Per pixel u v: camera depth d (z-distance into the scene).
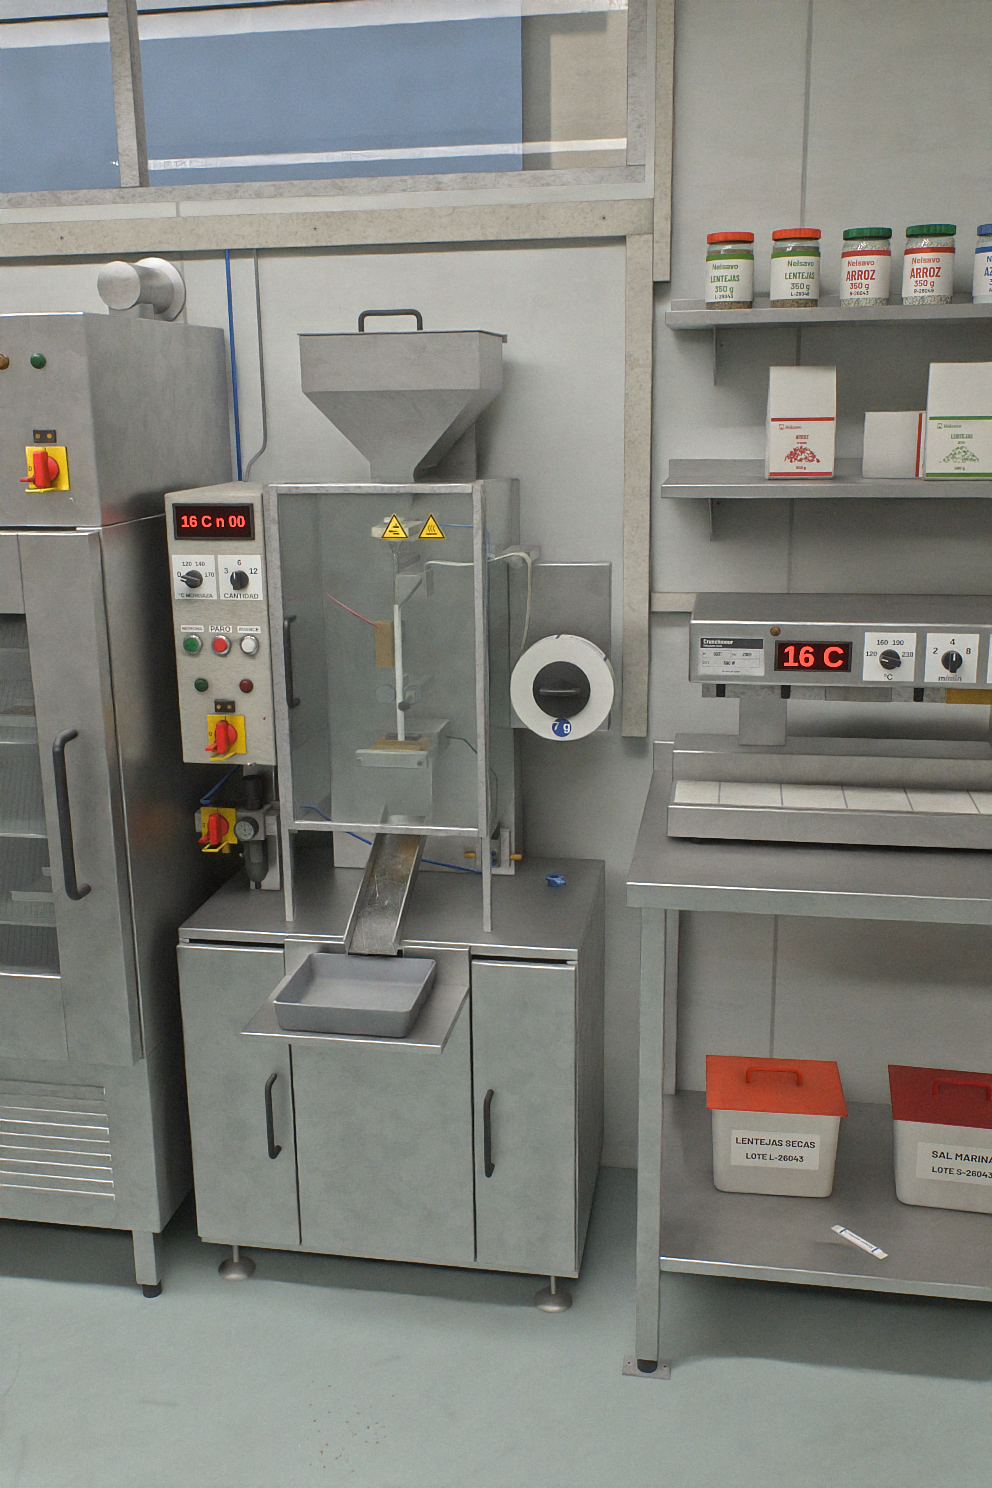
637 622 2.584
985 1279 2.181
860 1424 2.182
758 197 2.408
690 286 2.463
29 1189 2.455
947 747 2.332
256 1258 2.625
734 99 2.377
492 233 2.473
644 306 2.445
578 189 2.456
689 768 2.344
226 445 2.636
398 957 2.290
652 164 2.425
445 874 2.639
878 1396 2.242
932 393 2.276
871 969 2.712
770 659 2.111
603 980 2.748
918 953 2.688
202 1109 2.450
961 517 2.478
